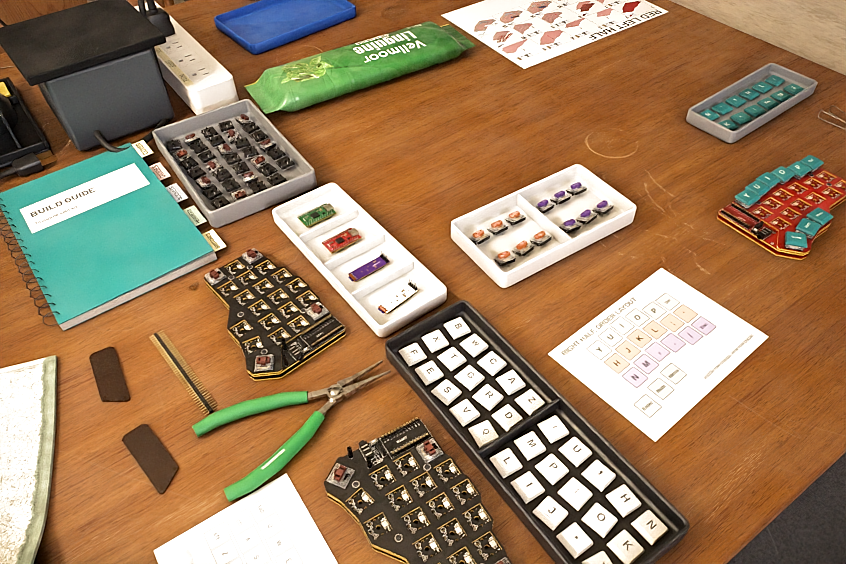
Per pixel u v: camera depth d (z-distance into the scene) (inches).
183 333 22.28
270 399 19.90
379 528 17.50
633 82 32.32
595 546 16.98
